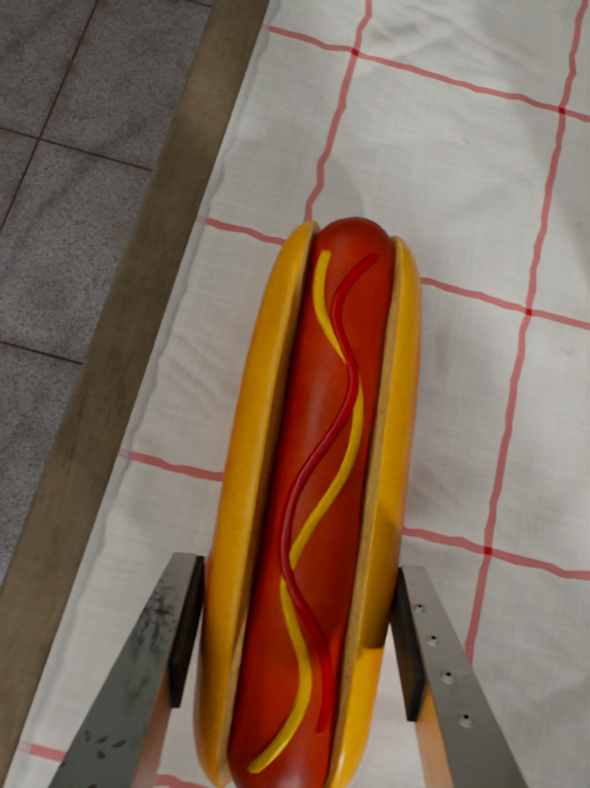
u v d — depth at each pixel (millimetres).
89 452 161
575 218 189
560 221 188
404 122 192
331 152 188
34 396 953
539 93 199
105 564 154
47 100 1078
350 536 132
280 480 136
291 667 122
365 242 146
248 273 176
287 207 182
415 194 187
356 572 134
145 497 159
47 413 949
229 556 128
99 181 1049
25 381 958
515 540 164
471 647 157
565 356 178
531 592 161
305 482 131
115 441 162
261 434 133
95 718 99
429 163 190
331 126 190
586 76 202
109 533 156
